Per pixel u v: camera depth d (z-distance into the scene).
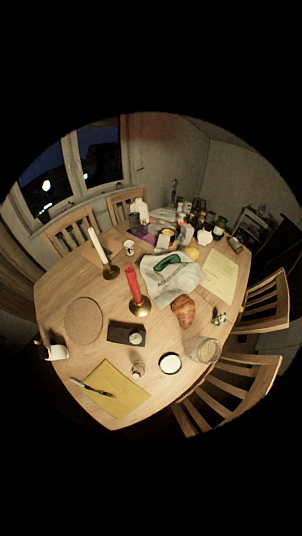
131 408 0.144
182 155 0.881
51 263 0.863
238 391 0.108
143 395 0.182
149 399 0.173
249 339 0.786
